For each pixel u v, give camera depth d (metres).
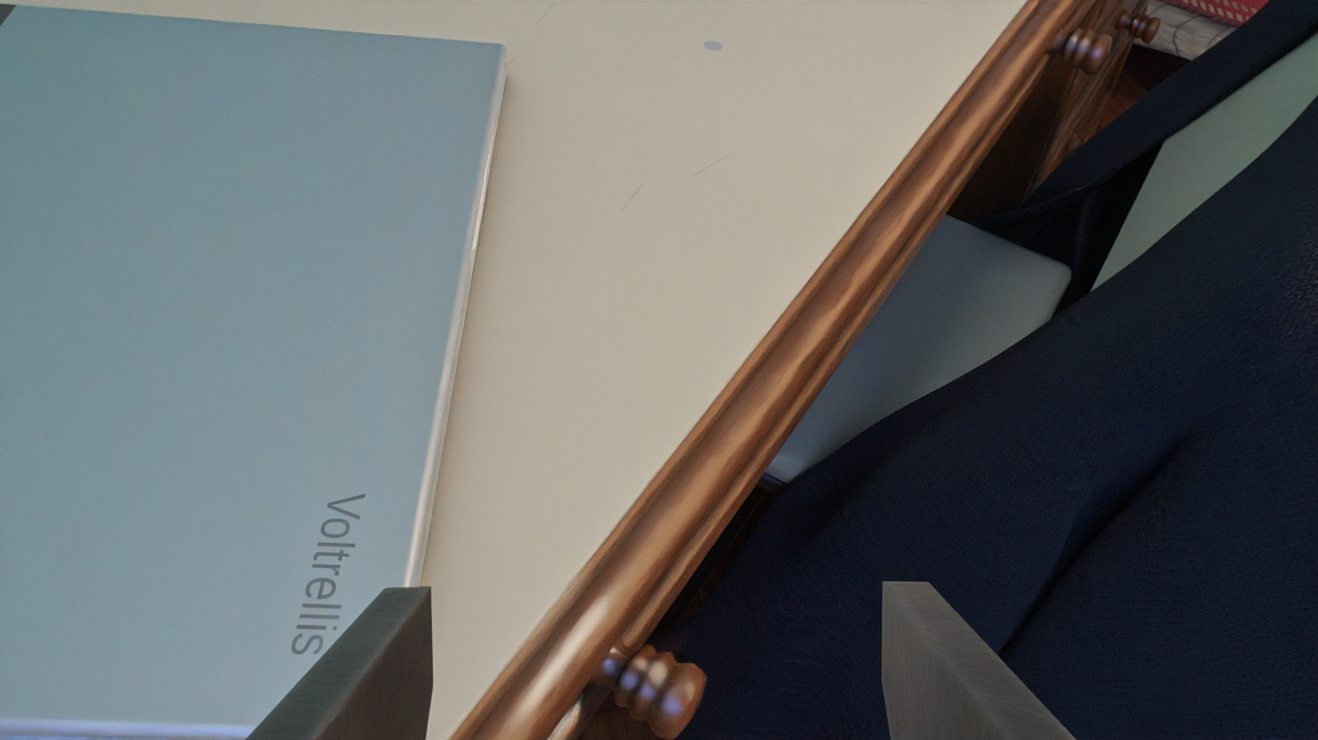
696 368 0.389
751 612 0.746
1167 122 0.763
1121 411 0.501
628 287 0.414
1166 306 0.486
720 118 0.498
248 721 0.268
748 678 0.778
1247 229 0.474
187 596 0.290
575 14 0.547
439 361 0.356
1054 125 1.014
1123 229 0.671
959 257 0.906
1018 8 0.600
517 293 0.406
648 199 0.452
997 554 0.580
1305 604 0.500
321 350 0.354
